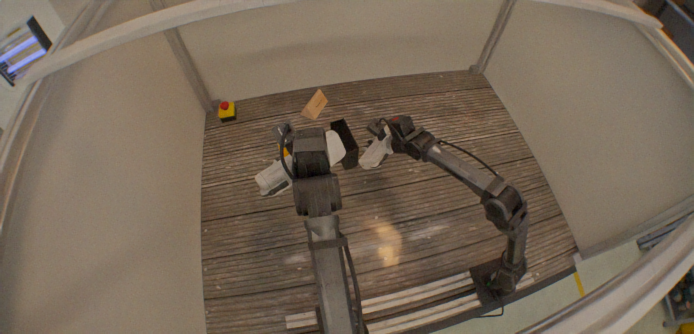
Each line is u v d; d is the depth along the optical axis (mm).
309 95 1286
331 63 1213
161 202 721
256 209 1008
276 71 1182
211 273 886
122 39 301
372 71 1307
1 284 191
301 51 1120
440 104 1277
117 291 448
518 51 1097
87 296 360
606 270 1630
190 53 982
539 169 1114
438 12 1068
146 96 706
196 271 846
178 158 882
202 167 1090
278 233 967
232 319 815
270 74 1188
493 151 1154
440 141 756
